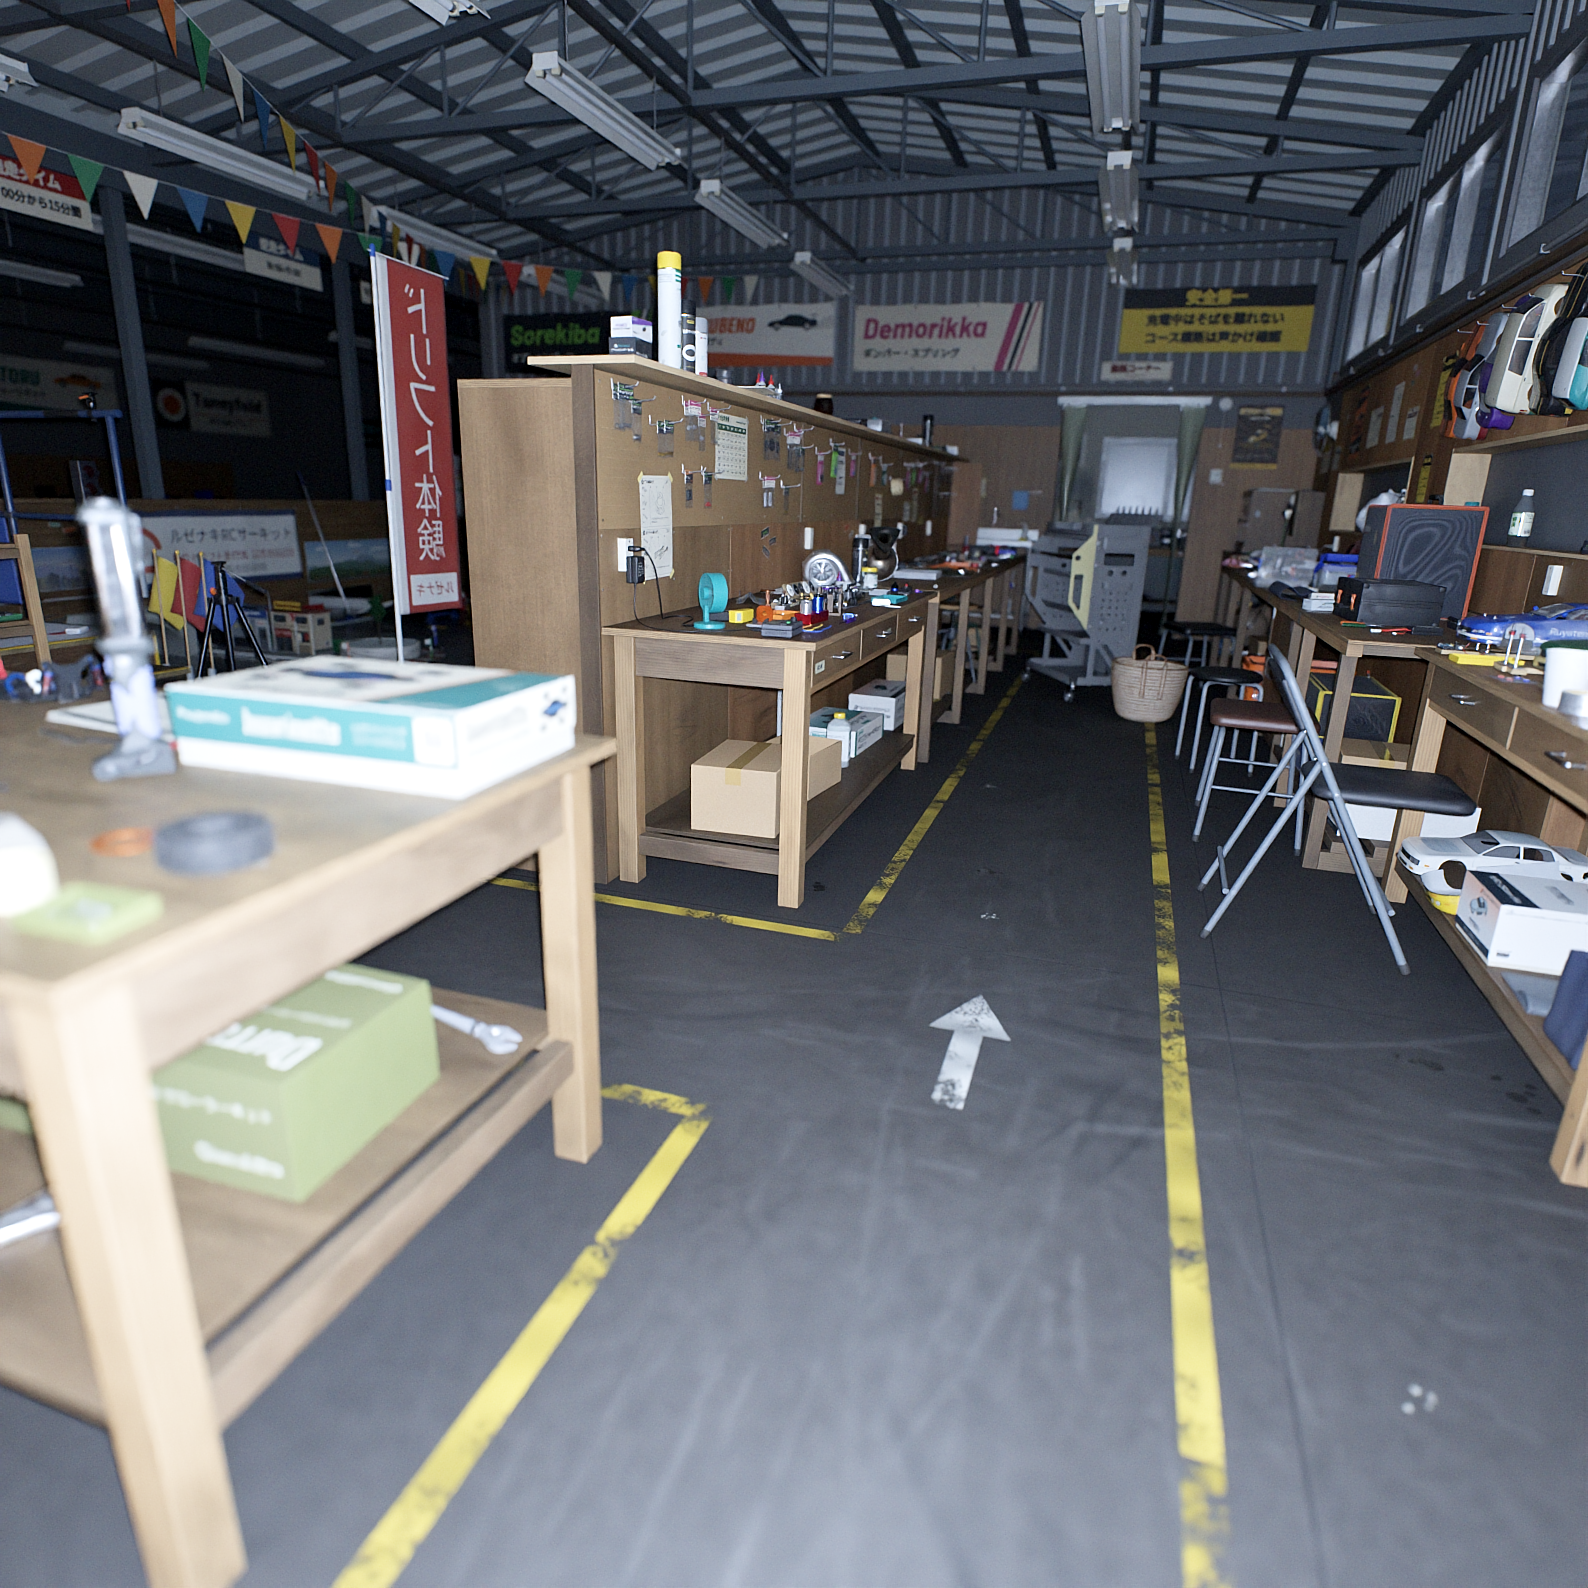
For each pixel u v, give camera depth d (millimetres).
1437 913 2528
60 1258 1124
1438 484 4329
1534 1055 1901
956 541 7685
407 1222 1263
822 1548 1082
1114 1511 1131
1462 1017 2286
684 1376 1293
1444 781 2575
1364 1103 1939
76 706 1675
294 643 6693
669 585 3088
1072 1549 1088
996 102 6491
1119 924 2749
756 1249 1518
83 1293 884
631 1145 1753
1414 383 4913
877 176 8723
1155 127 6559
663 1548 1077
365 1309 1381
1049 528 6093
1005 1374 1309
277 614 6673
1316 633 3439
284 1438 1187
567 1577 1044
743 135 7774
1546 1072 1844
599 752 1515
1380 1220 1615
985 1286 1458
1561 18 3885
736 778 2854
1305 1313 1422
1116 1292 1453
